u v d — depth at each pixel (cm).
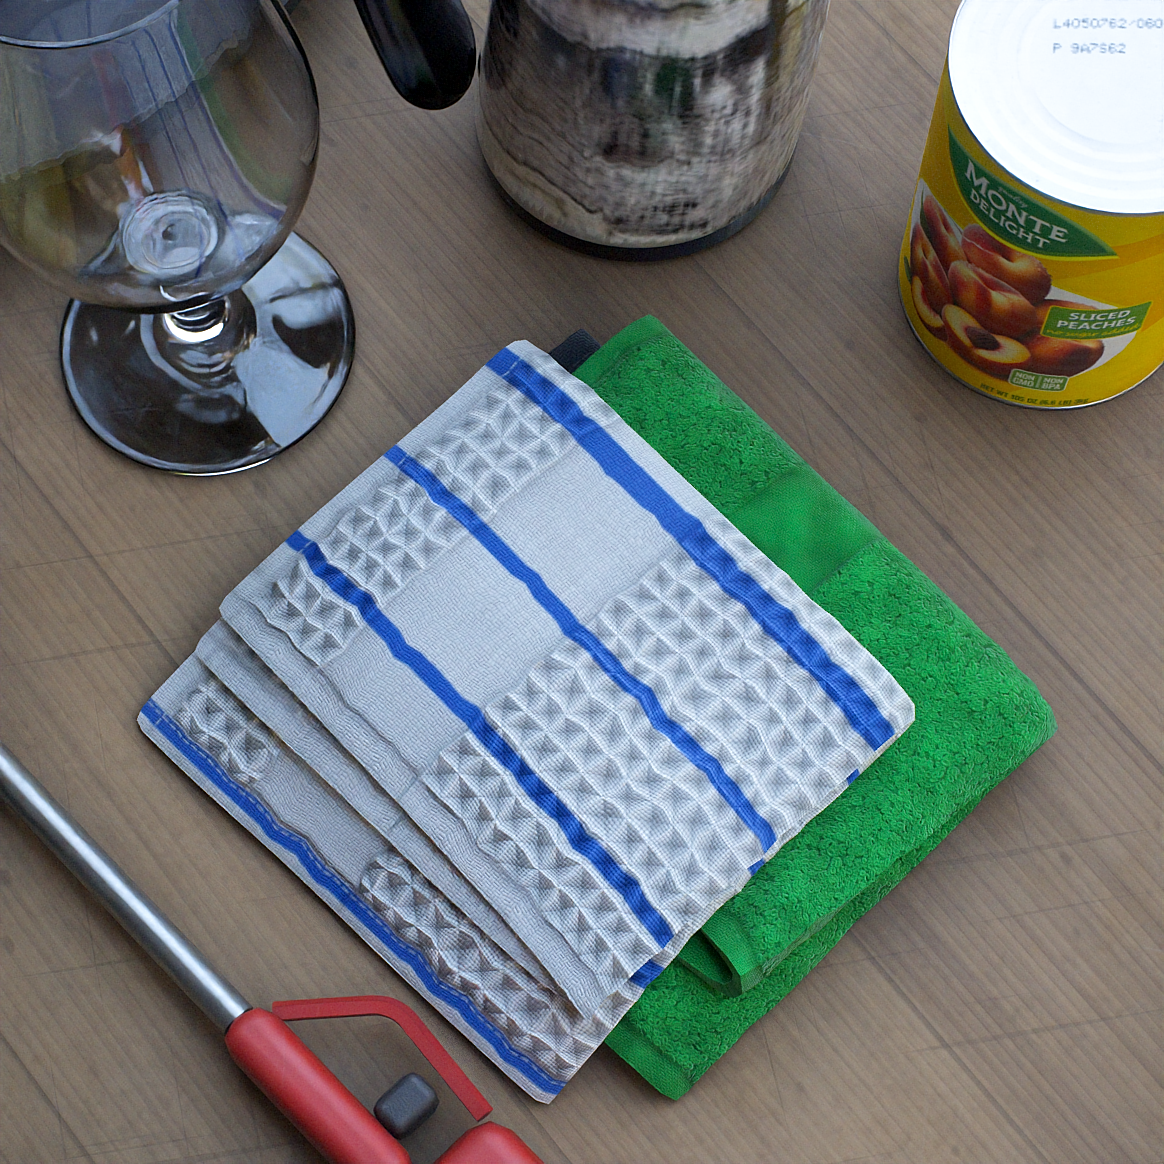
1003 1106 56.8
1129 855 58.9
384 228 64.9
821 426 62.9
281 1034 55.5
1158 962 58.0
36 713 60.1
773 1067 57.1
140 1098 56.8
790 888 55.9
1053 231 54.9
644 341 61.0
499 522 58.2
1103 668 60.6
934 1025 57.5
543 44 56.8
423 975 57.2
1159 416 63.0
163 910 58.4
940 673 58.0
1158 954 58.1
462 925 56.8
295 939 58.2
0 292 64.2
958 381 63.3
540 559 57.9
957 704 57.7
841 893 55.9
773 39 56.0
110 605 61.1
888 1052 57.2
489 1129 54.8
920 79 66.5
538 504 58.3
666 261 64.6
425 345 63.7
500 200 65.2
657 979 56.3
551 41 56.4
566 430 59.1
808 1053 57.2
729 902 55.9
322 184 65.4
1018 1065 57.1
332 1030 57.4
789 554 59.0
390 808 57.1
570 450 58.8
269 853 58.9
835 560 59.0
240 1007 56.2
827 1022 57.5
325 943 58.1
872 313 64.0
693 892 54.9
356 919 57.8
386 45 60.9
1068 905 58.5
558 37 56.0
